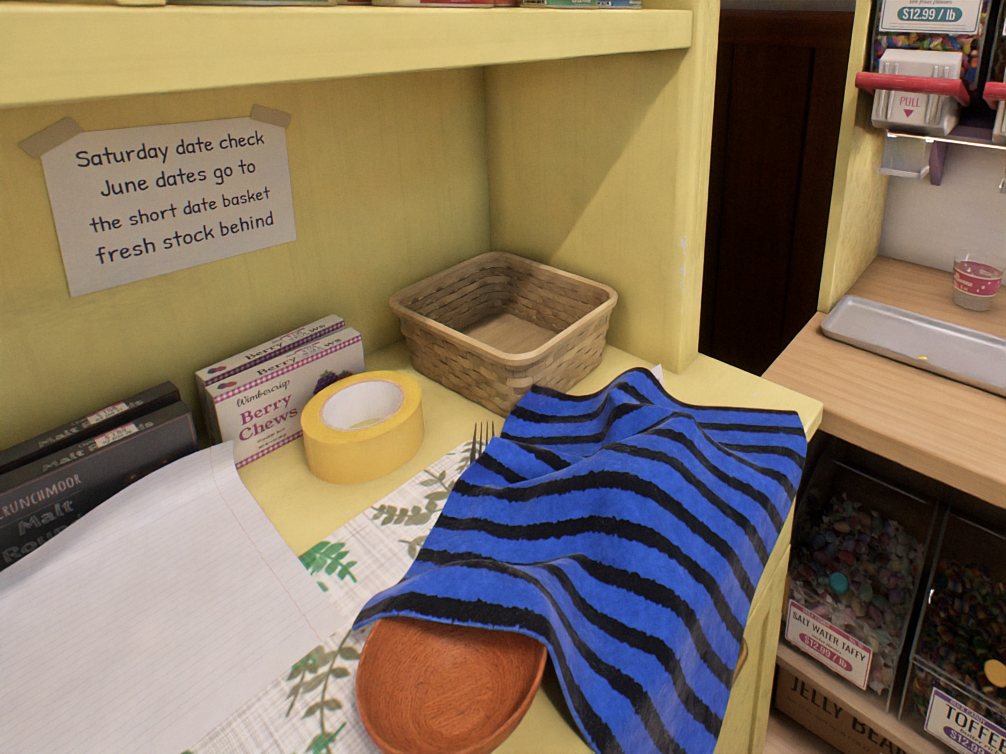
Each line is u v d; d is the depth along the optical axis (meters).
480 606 0.409
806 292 1.365
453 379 0.712
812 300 1.360
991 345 0.873
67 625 0.447
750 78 1.334
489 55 0.424
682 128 0.679
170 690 0.404
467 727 0.380
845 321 0.934
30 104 0.239
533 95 0.814
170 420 0.536
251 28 0.298
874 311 0.966
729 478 0.574
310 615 0.455
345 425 0.656
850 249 1.000
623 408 0.624
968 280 0.967
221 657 0.425
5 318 0.502
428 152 0.816
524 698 0.357
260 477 0.589
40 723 0.385
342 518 0.544
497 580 0.423
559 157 0.809
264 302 0.674
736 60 1.345
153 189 0.569
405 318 0.731
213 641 0.435
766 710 0.842
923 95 0.777
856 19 0.839
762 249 1.409
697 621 0.472
